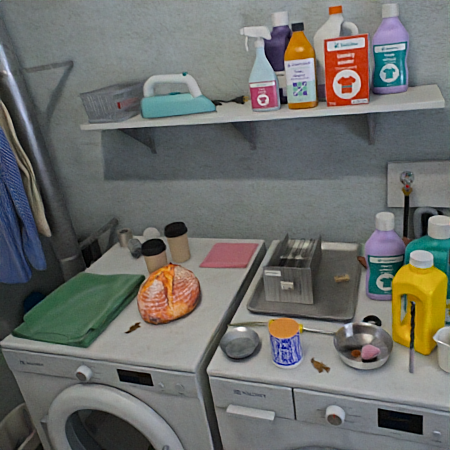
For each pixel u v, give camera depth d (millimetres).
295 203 1827
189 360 1177
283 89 1500
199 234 2049
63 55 1868
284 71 1474
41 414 1473
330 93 1355
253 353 1169
